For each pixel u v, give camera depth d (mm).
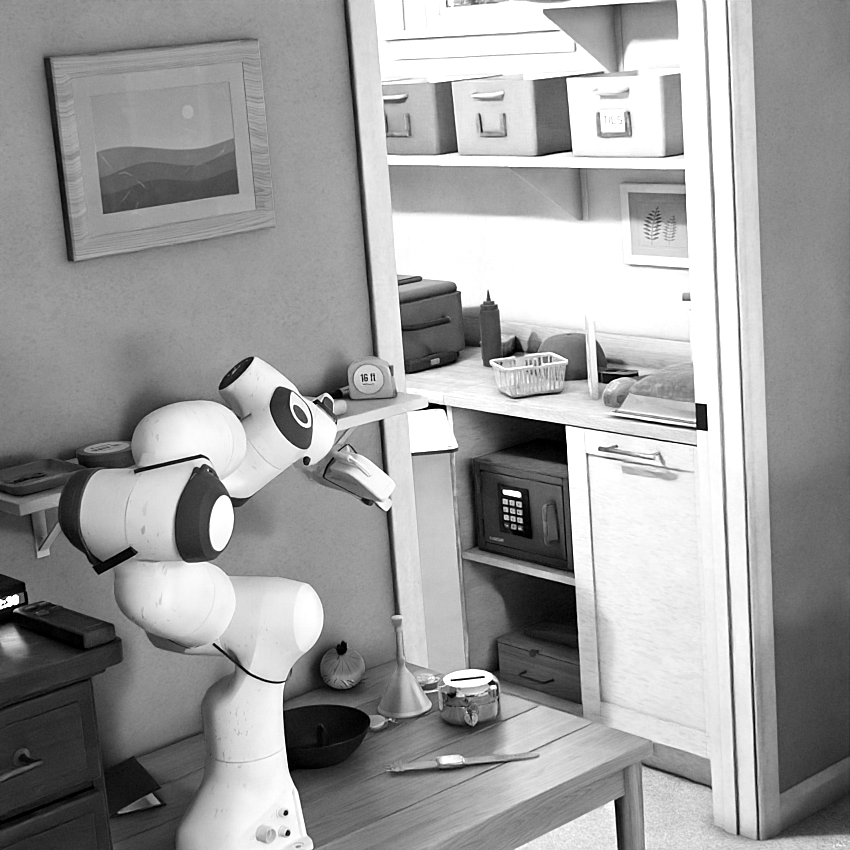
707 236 3822
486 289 5221
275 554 3077
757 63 3766
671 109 4253
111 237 2773
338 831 2597
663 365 4754
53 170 2712
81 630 2297
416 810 2645
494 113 4639
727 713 4059
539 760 2784
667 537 4222
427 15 5273
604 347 4898
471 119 4709
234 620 2459
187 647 2430
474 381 4799
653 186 4645
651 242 4703
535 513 4599
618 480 4302
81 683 2314
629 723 4433
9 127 2656
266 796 2513
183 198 2856
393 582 3259
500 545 4728
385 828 2595
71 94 2699
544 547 4600
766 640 3996
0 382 2695
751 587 3950
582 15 4575
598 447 4258
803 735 4156
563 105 4601
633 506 4283
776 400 3942
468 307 5293
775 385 3934
